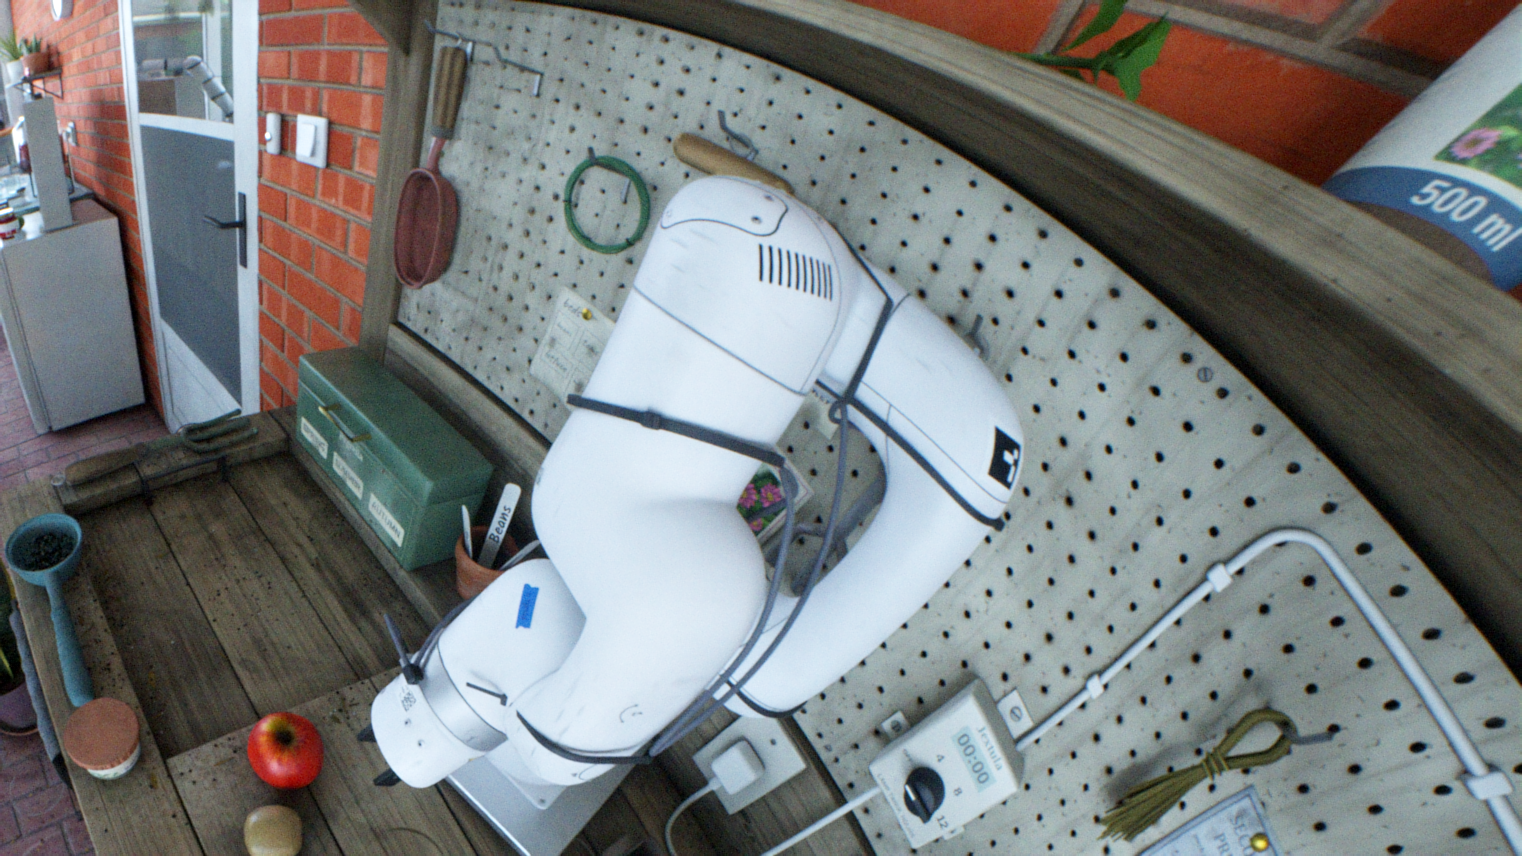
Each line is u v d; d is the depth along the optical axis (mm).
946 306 122
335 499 731
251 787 540
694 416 157
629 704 226
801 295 102
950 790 240
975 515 118
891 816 321
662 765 558
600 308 387
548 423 518
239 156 772
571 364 451
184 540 712
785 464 311
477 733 328
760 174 167
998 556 174
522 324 476
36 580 610
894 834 321
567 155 304
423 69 330
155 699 612
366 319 679
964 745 222
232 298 1124
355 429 611
